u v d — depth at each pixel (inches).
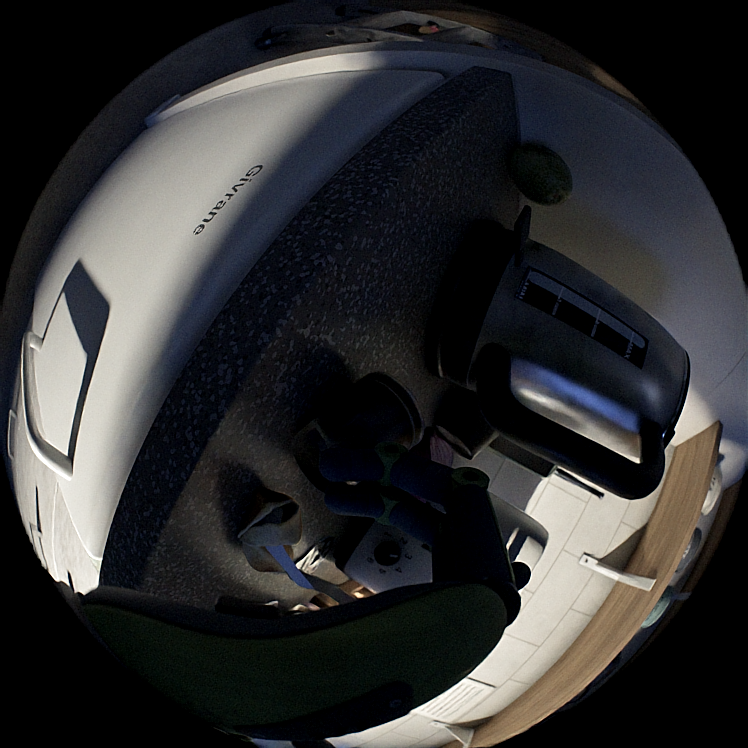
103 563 5.09
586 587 20.05
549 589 21.07
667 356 8.10
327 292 6.37
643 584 14.10
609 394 8.86
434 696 2.09
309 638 2.05
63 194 16.88
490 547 3.87
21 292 16.65
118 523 5.30
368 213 6.22
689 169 4.70
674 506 16.41
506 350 10.04
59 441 7.20
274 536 6.56
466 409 16.93
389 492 6.10
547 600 20.74
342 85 9.63
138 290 7.86
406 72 9.14
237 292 6.28
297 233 6.42
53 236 18.81
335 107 8.78
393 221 7.01
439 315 10.76
